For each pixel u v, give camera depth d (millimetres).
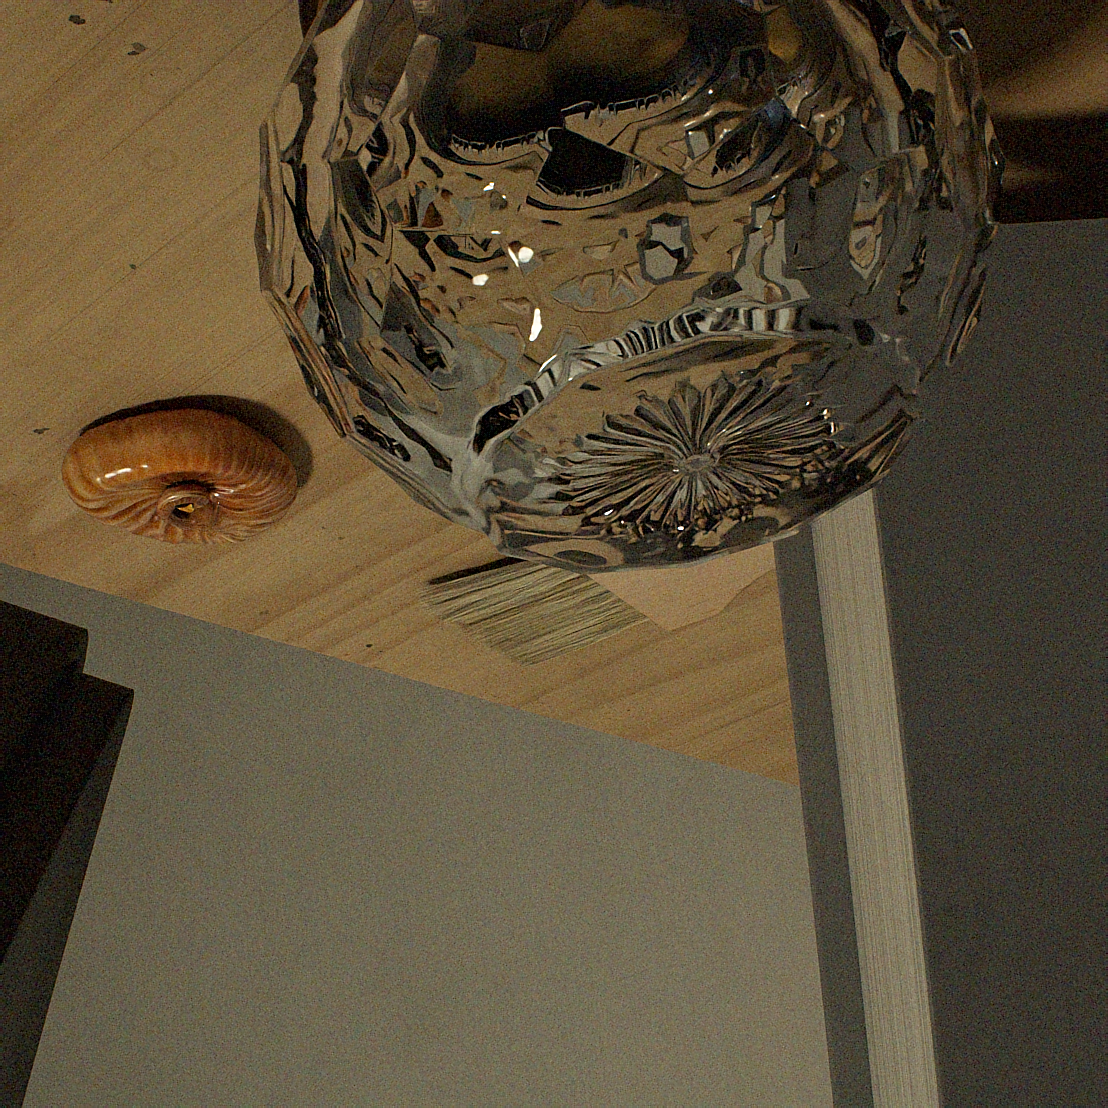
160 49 277
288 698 887
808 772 362
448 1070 760
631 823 730
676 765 723
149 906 918
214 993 869
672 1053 689
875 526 327
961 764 300
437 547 440
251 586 443
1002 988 298
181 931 897
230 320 344
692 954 695
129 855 939
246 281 334
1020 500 305
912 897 325
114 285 328
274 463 376
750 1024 670
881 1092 352
